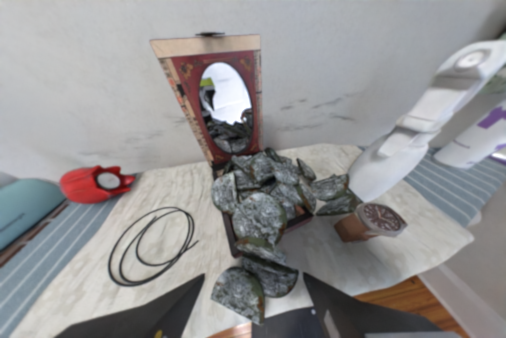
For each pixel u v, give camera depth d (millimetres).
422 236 197
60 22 201
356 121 439
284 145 461
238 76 190
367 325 51
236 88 200
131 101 290
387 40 289
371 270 170
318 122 416
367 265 175
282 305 160
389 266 172
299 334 682
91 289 178
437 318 699
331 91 351
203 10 216
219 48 165
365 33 274
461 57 95
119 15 206
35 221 270
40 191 282
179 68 157
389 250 186
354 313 56
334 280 166
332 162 340
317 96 354
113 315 56
